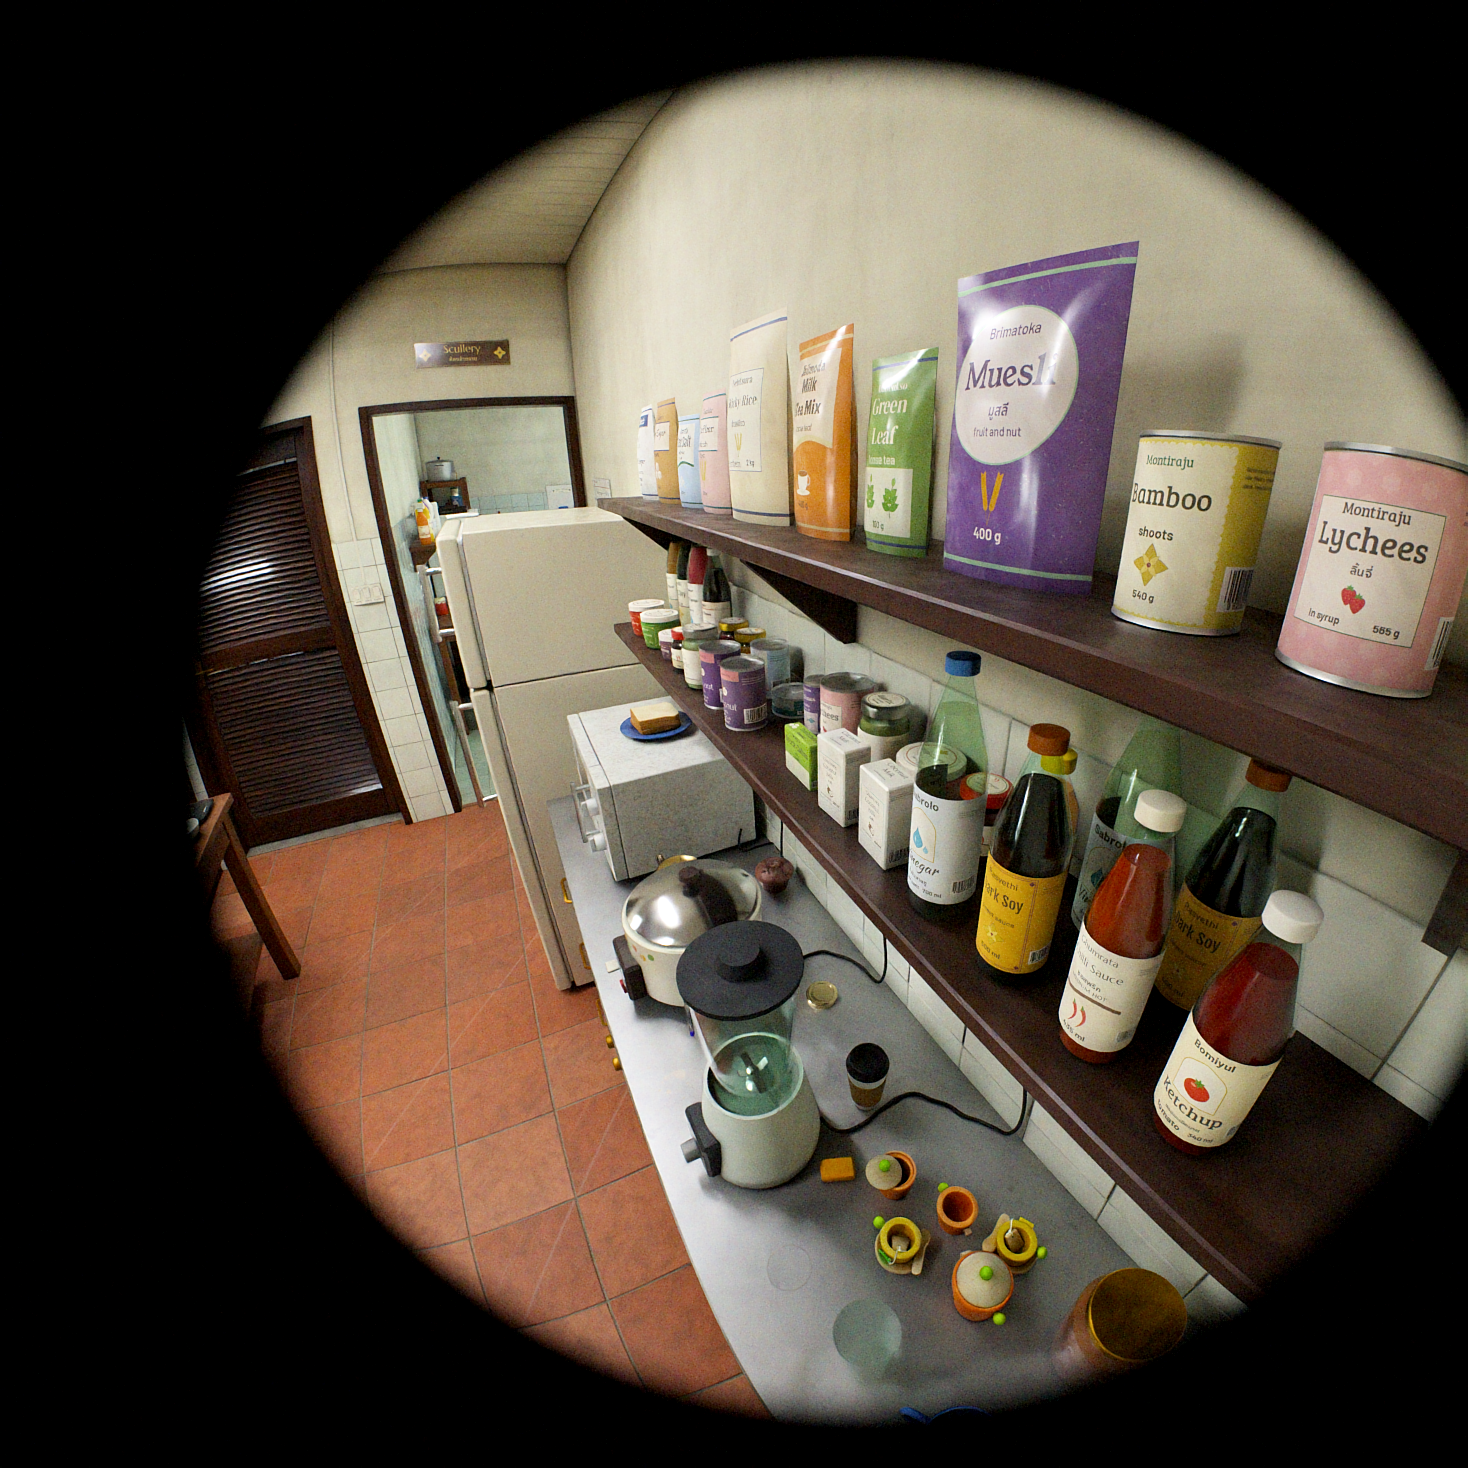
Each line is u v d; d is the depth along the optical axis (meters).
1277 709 0.244
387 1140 1.510
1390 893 0.394
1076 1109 0.413
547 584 1.563
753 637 1.165
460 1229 1.321
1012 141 0.500
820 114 0.726
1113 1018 0.417
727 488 0.984
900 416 0.552
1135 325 0.464
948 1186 0.770
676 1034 1.017
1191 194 0.386
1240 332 0.396
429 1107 1.639
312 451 2.193
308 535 2.437
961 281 0.460
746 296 1.035
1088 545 0.432
